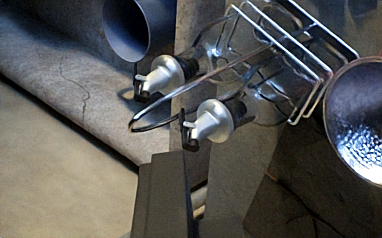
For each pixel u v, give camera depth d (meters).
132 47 1.080
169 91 0.547
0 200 1.022
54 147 1.151
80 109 1.154
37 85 1.223
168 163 0.098
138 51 1.074
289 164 0.708
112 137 1.100
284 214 0.741
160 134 1.093
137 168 1.116
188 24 0.873
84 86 1.210
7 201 1.021
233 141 0.769
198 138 0.505
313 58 0.581
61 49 1.330
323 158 0.669
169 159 0.099
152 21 0.994
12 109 1.247
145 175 0.098
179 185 0.088
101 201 1.036
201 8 0.861
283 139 0.699
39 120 1.221
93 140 1.178
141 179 0.096
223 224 0.093
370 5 0.580
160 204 0.083
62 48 1.335
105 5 1.048
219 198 0.825
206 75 0.533
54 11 1.372
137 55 1.062
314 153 0.674
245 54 0.563
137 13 1.102
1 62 1.291
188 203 0.092
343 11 0.601
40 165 1.105
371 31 0.588
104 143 1.172
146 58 1.211
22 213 1.000
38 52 1.312
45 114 1.240
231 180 0.796
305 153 0.683
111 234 0.974
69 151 1.144
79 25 1.326
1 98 1.278
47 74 1.239
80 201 1.033
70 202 1.029
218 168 0.806
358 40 0.601
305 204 0.713
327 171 0.671
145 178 0.096
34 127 1.200
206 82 0.935
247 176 0.773
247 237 0.813
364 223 0.664
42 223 0.984
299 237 0.736
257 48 0.572
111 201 1.038
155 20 0.999
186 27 0.876
